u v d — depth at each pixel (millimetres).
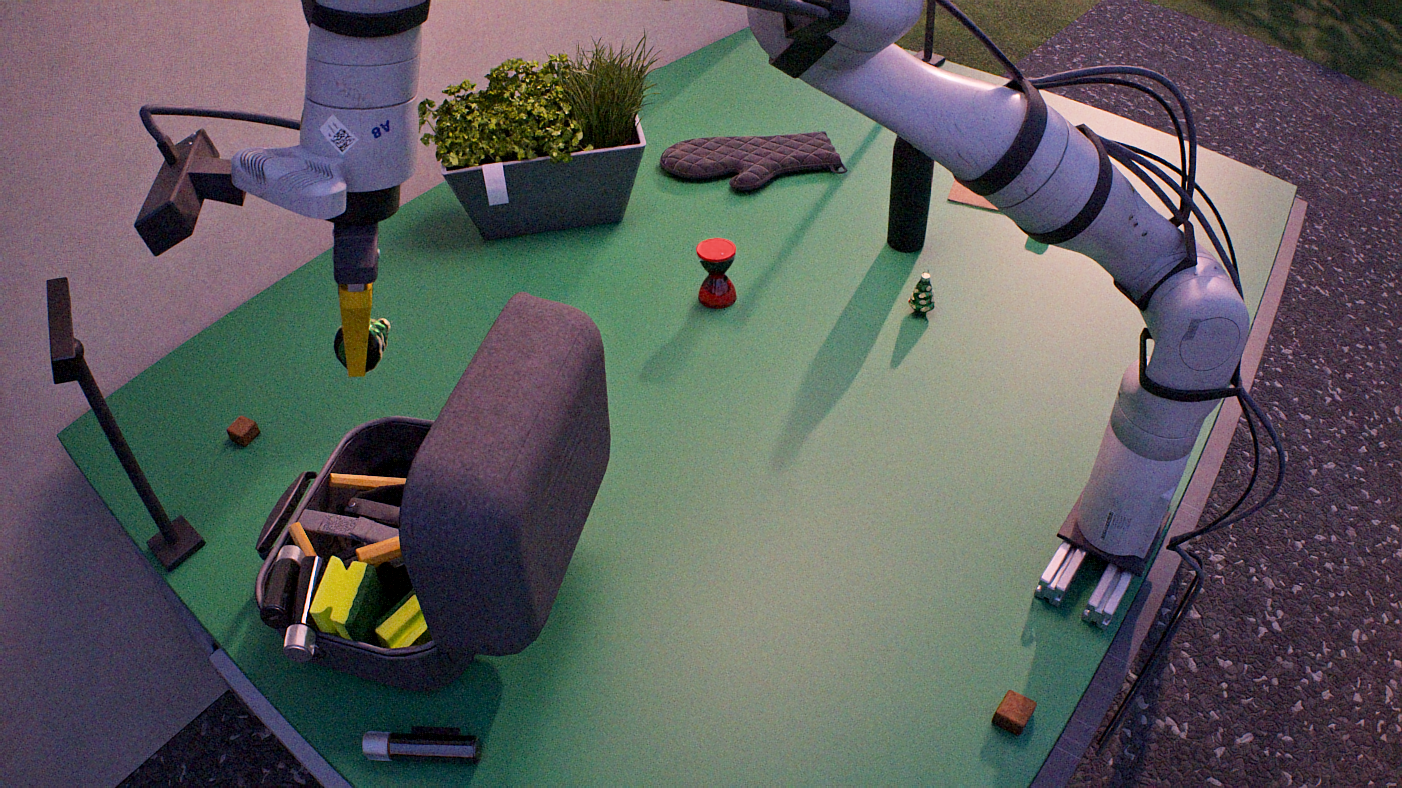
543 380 768
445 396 1208
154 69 1136
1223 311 720
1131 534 912
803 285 1359
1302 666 1653
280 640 929
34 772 1335
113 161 1144
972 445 1115
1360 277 2684
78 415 1247
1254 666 1671
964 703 861
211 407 1208
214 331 1337
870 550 1006
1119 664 880
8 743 1272
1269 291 1344
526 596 749
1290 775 1474
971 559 990
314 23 478
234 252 1391
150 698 1545
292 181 494
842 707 867
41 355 1156
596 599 970
